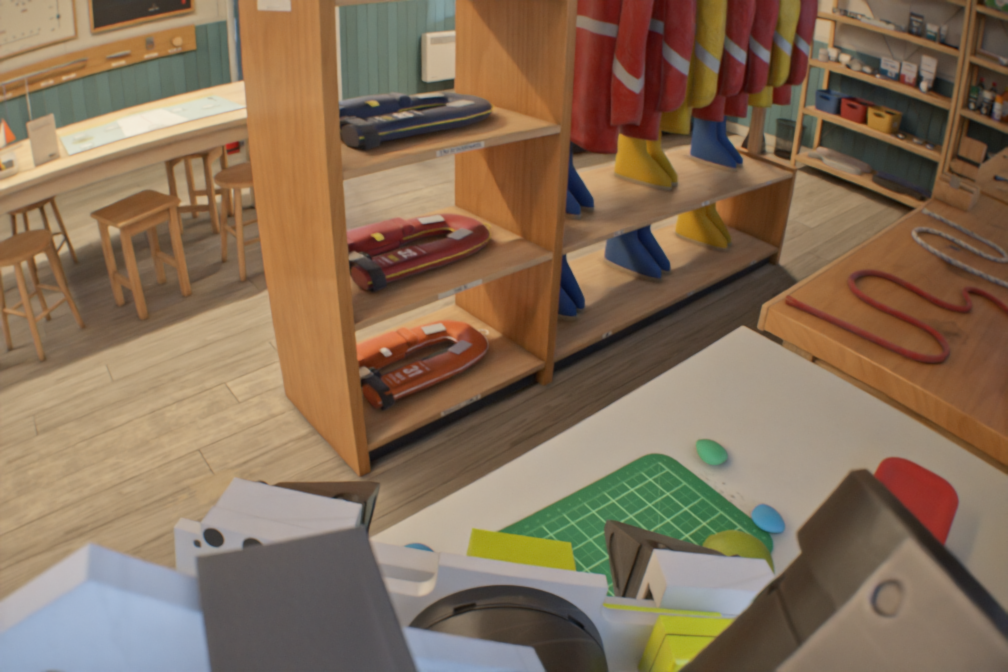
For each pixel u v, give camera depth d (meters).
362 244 1.963
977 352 0.910
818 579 0.063
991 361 0.888
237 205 2.816
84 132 2.649
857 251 1.214
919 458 0.689
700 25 2.016
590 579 0.171
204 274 3.031
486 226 2.236
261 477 1.934
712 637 0.163
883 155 4.464
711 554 0.222
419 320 2.506
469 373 2.233
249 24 1.548
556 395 2.310
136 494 1.832
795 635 0.064
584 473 0.681
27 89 3.604
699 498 0.645
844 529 0.064
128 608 0.052
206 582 0.056
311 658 0.050
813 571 0.064
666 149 4.882
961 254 1.254
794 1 2.288
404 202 3.780
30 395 2.201
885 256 1.204
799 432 0.735
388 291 1.850
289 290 1.888
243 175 2.838
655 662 0.164
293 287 1.854
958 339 0.942
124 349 2.485
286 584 0.057
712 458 0.678
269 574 0.057
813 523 0.073
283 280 1.902
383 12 5.221
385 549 0.184
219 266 3.100
